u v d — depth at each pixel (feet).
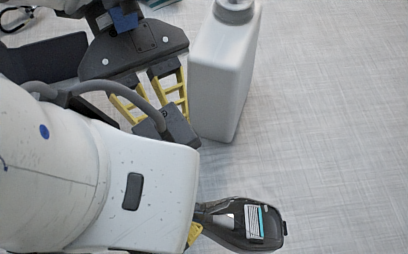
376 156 2.485
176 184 0.907
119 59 1.566
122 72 1.607
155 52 1.606
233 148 2.487
